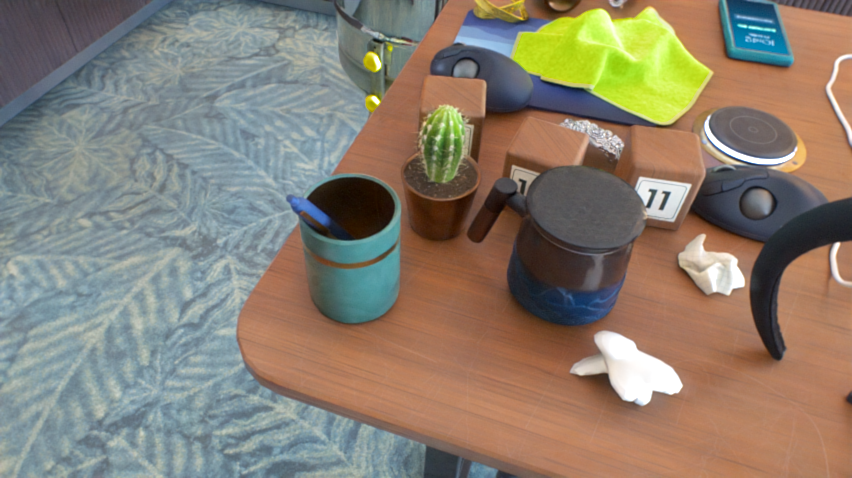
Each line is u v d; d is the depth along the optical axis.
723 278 0.522
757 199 0.554
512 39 0.795
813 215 0.396
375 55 1.484
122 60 2.365
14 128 2.060
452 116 0.482
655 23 0.763
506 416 0.440
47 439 1.338
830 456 0.429
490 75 0.667
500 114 0.690
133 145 2.023
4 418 1.367
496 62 0.671
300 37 2.529
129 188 1.883
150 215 1.809
